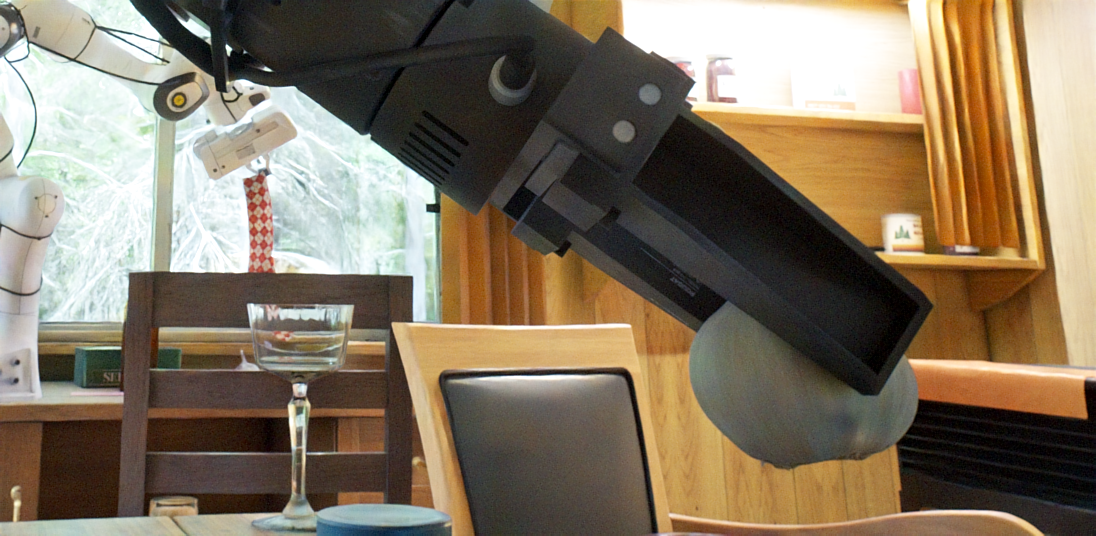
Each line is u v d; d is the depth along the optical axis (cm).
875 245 341.4
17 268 233.3
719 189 32.1
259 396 181.1
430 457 149.1
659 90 28.1
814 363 31.4
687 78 29.8
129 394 179.8
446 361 154.3
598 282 312.2
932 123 331.5
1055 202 326.8
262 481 179.9
